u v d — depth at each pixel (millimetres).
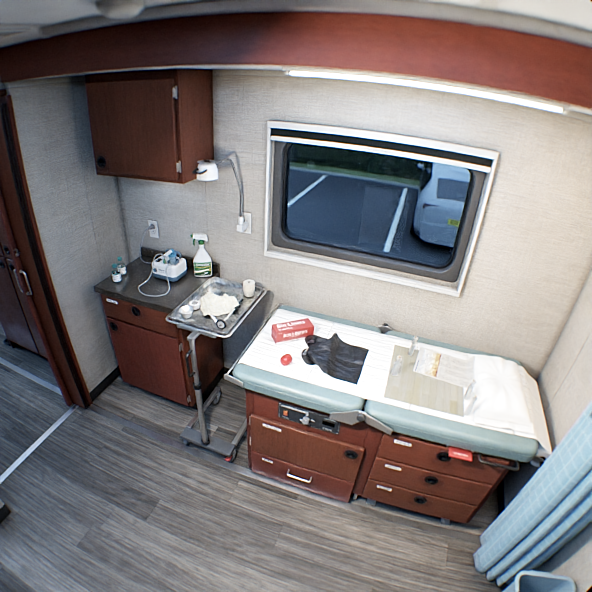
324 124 1691
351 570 1630
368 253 1966
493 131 1451
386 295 2015
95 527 1711
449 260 1847
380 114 1585
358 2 698
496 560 1358
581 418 1092
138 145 1713
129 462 2085
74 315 2167
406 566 1641
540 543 1184
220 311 1860
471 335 1949
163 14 838
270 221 2039
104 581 1481
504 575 1356
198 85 1655
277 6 753
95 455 2096
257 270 2225
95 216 2159
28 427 2198
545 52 752
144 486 1961
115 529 1720
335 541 1763
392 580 1581
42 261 1847
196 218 2194
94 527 1710
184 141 1678
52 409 2356
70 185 1919
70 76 1698
